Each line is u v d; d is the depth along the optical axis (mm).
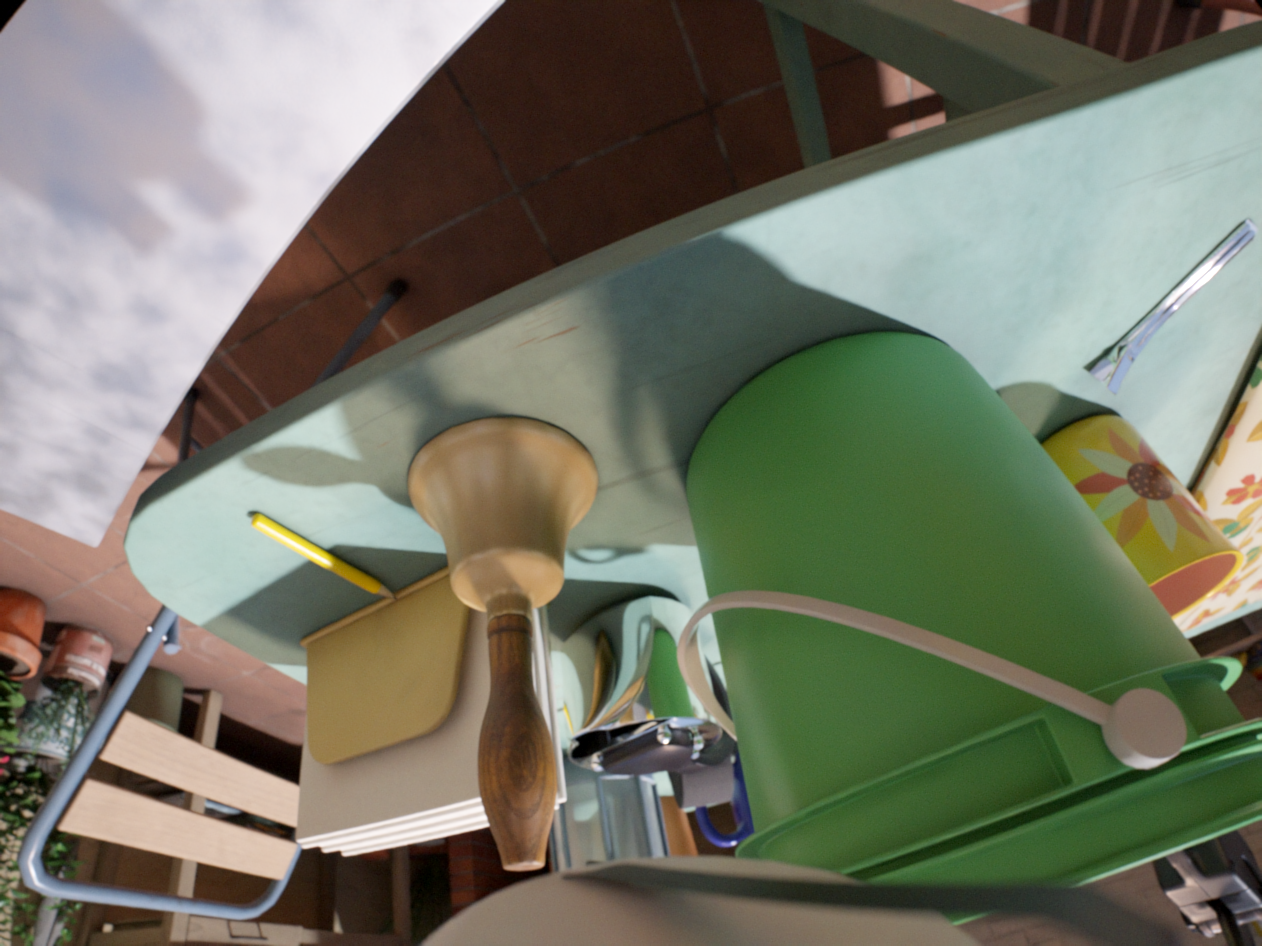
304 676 388
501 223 911
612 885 59
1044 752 129
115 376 203
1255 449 324
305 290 931
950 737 141
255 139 155
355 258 908
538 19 695
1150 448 286
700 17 719
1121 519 266
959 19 291
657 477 291
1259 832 2027
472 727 270
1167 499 260
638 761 327
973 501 178
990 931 2232
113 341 192
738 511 230
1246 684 2333
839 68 789
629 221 942
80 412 211
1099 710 119
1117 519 268
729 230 203
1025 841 120
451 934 57
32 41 123
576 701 334
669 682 319
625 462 280
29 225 156
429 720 271
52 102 134
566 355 232
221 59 137
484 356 226
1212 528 249
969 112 312
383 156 797
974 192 199
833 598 182
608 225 942
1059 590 154
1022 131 182
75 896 532
